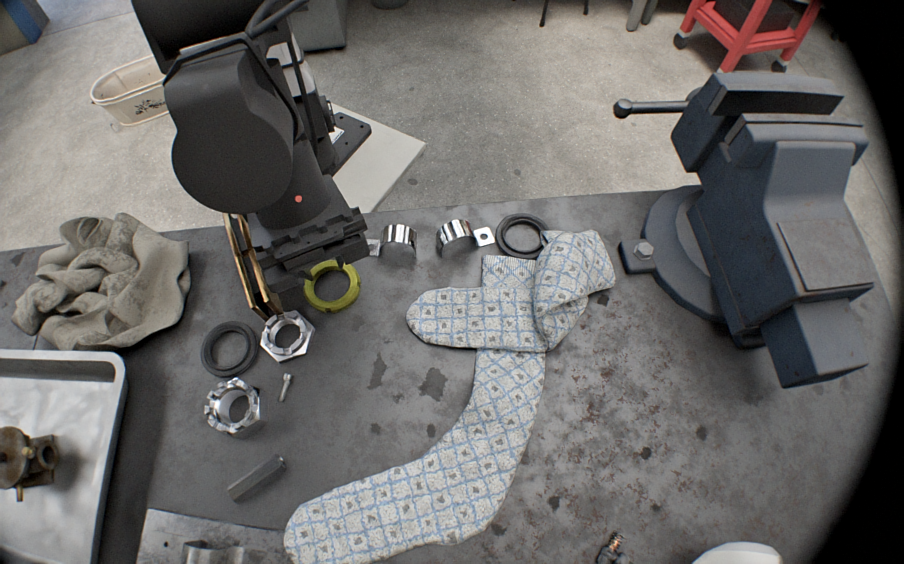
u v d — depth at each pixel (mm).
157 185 1640
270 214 299
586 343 394
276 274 308
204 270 458
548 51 1830
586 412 367
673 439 351
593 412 367
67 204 1641
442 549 328
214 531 330
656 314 401
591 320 404
